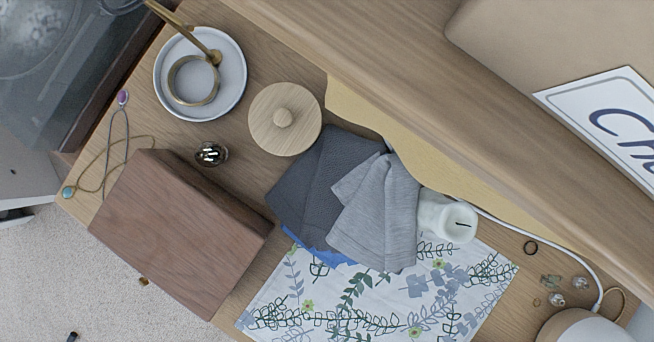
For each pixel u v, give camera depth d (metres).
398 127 0.197
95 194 0.475
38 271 1.243
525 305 0.468
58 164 1.256
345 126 0.477
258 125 0.382
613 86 0.058
